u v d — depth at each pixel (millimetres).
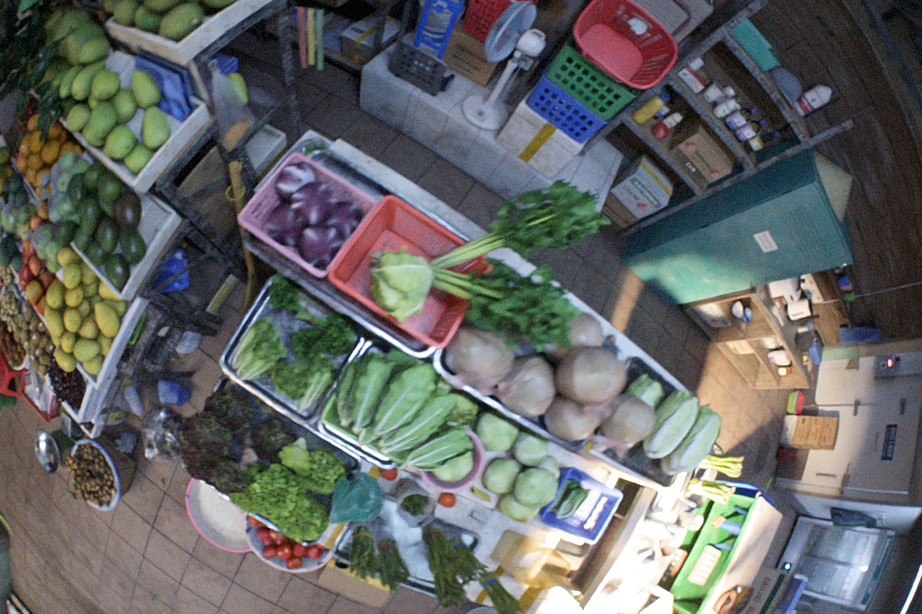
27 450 1062
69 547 1058
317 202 820
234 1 482
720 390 2641
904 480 1102
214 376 1641
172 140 673
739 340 2293
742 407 2736
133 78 531
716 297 2149
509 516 1268
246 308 1627
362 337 1263
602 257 2394
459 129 1836
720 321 2397
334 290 978
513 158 1843
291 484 1129
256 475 1095
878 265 1141
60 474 1168
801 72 802
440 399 1022
